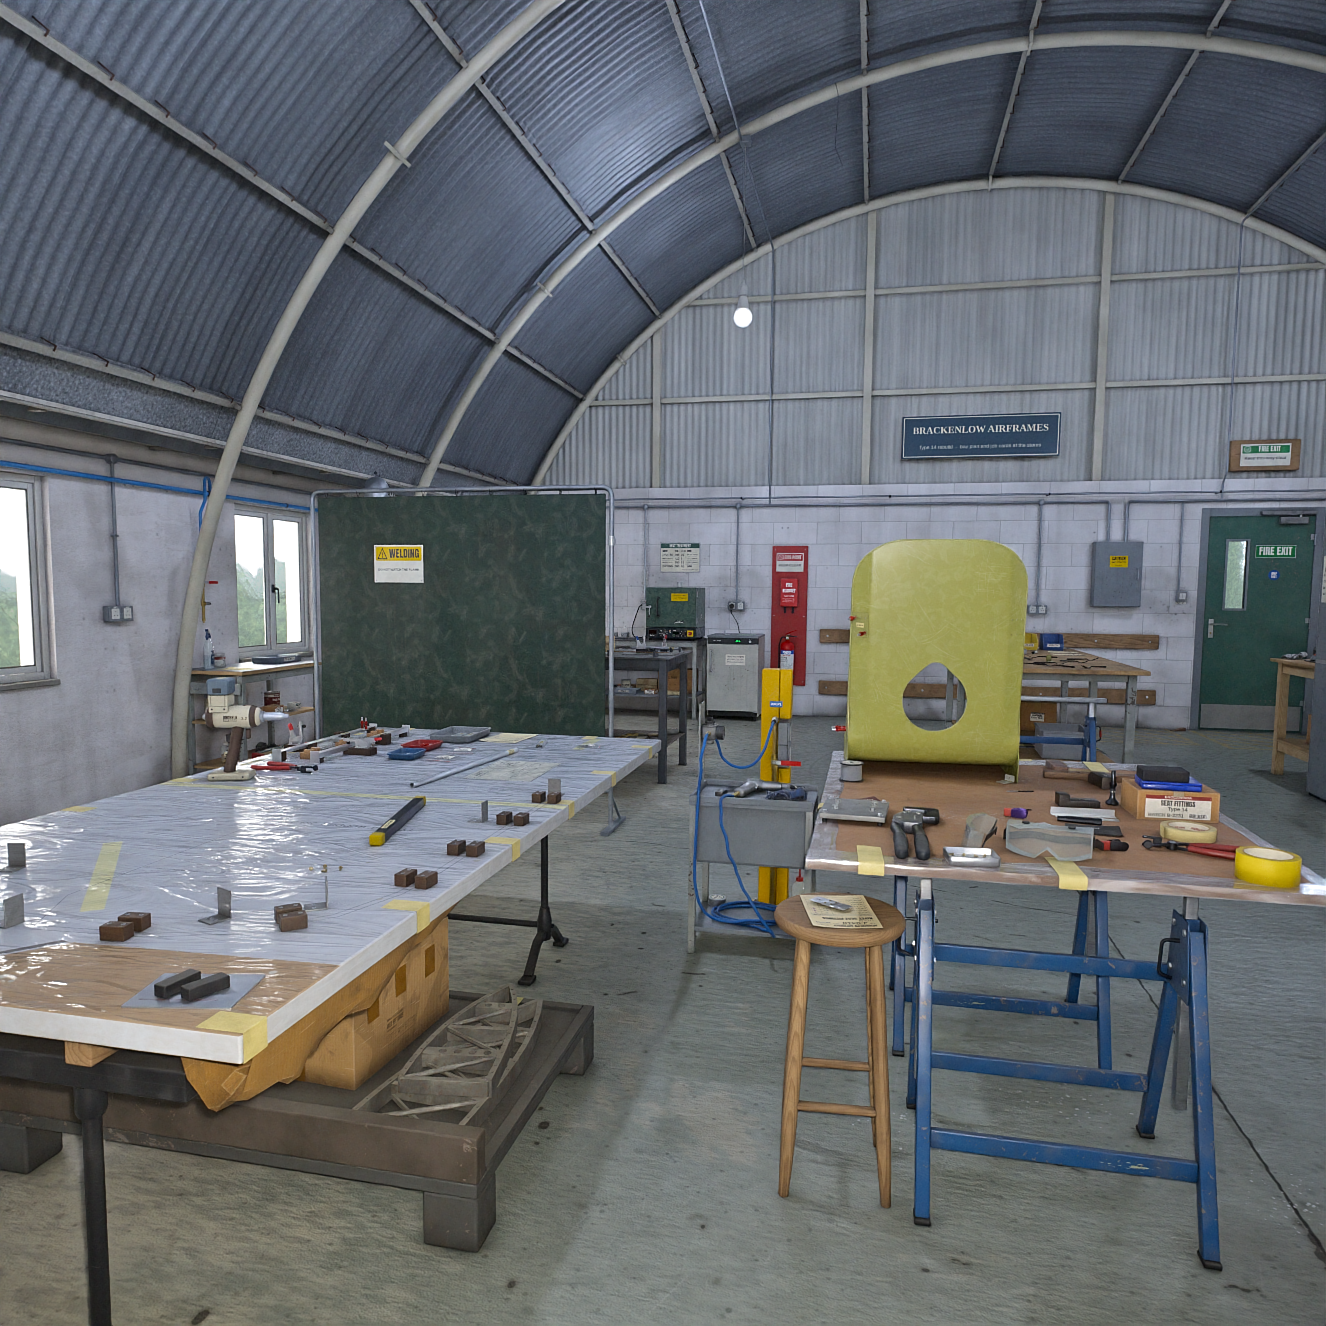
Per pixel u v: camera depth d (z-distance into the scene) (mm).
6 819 4878
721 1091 2472
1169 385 8955
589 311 8863
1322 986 3167
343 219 5335
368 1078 2242
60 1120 2061
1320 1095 2477
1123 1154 1917
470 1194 1850
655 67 6195
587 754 3227
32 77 3660
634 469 10199
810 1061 2222
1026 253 9156
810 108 7442
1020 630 2501
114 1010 1257
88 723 5374
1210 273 8773
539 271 7632
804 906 2117
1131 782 2241
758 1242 1901
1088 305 9081
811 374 9698
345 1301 1735
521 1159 2171
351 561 5345
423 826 2237
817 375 9688
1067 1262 1852
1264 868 1670
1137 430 9076
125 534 5602
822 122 7709
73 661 5261
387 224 5856
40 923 1577
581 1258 1852
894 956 2879
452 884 1802
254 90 4446
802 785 3571
